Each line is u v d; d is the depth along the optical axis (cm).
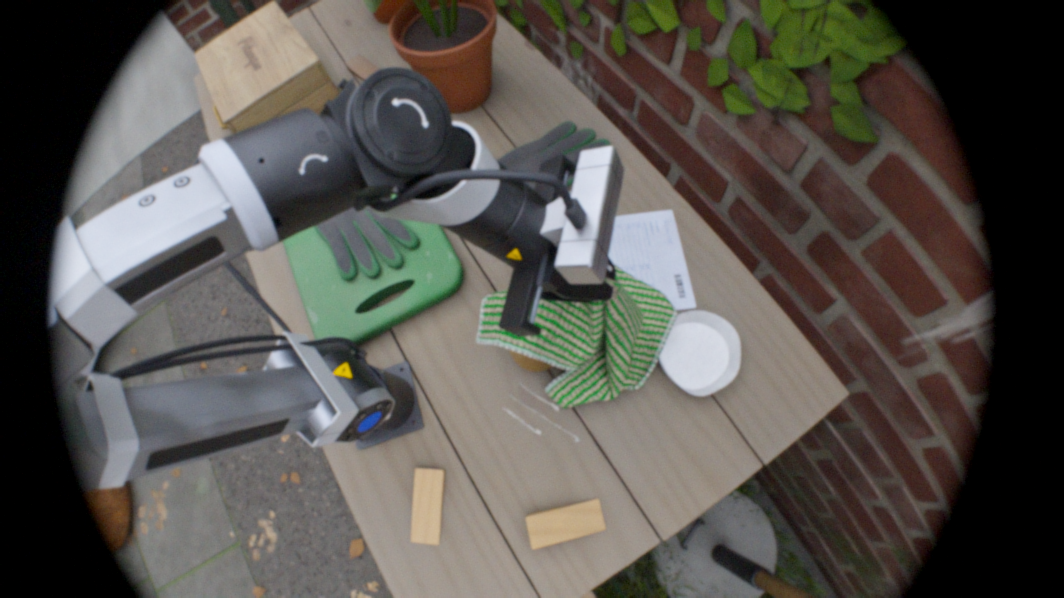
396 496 48.6
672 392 49.6
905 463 54.2
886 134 35.1
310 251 57.3
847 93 35.8
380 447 50.6
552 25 76.5
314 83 63.7
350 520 118.6
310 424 34.1
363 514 48.2
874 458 60.7
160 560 117.8
